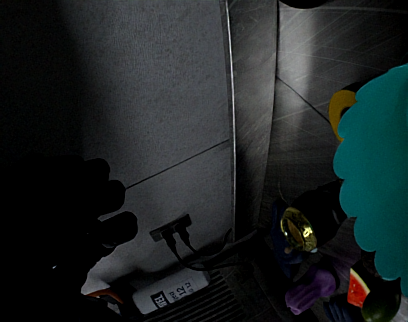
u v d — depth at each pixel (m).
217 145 0.585
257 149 0.572
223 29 0.364
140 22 0.347
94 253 0.127
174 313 0.887
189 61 0.423
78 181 0.095
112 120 0.433
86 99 0.388
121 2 0.317
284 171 0.568
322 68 0.336
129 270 0.819
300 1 0.225
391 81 0.172
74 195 0.115
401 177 0.223
